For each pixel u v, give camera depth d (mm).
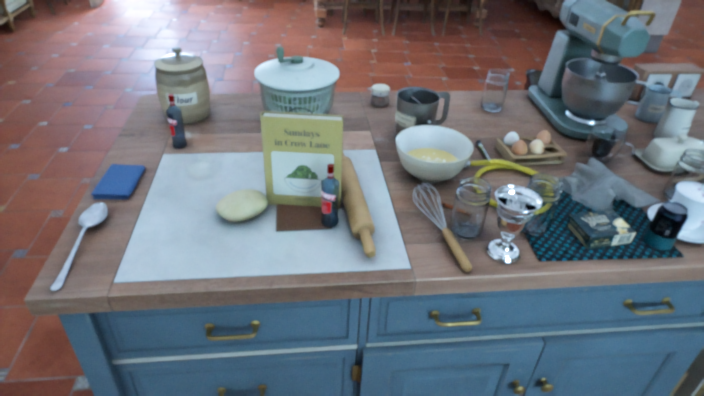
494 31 5565
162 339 1105
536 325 1221
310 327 1133
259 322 1103
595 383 1354
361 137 1493
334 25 5542
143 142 1423
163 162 1339
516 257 1057
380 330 1171
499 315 1178
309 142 1092
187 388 1217
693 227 1129
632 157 1450
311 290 991
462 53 4921
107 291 952
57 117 3509
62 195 2753
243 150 1405
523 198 1031
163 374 1177
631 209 1227
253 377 1219
